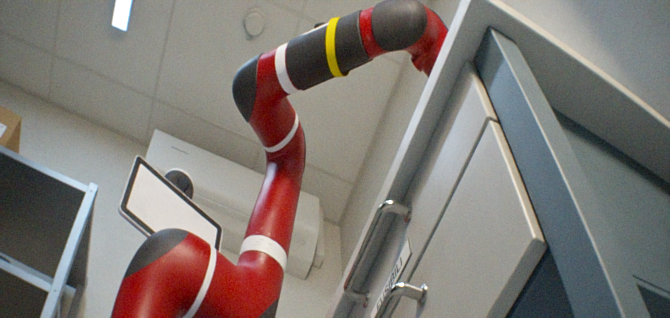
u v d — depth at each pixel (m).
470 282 0.509
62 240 1.937
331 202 3.056
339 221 3.113
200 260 1.022
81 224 1.738
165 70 2.668
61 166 2.478
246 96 1.251
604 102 0.670
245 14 2.544
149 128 2.809
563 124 0.647
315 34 1.162
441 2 2.426
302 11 2.561
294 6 2.550
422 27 1.079
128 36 2.576
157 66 2.656
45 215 1.883
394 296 0.590
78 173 2.504
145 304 0.945
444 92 0.659
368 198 2.771
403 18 1.073
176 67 2.664
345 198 3.047
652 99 1.049
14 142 1.972
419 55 1.159
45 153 2.478
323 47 1.142
